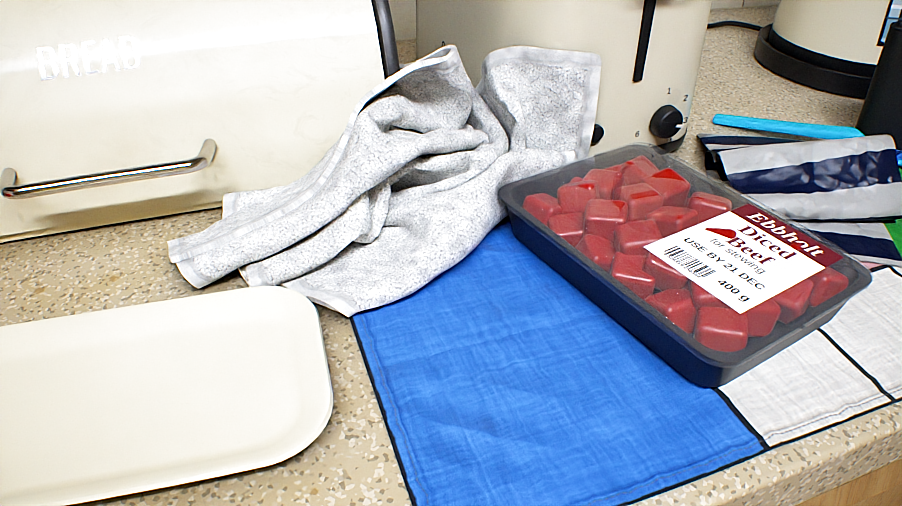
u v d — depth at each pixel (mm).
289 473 287
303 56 433
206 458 283
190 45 413
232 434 295
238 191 448
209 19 417
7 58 384
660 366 340
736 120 570
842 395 326
